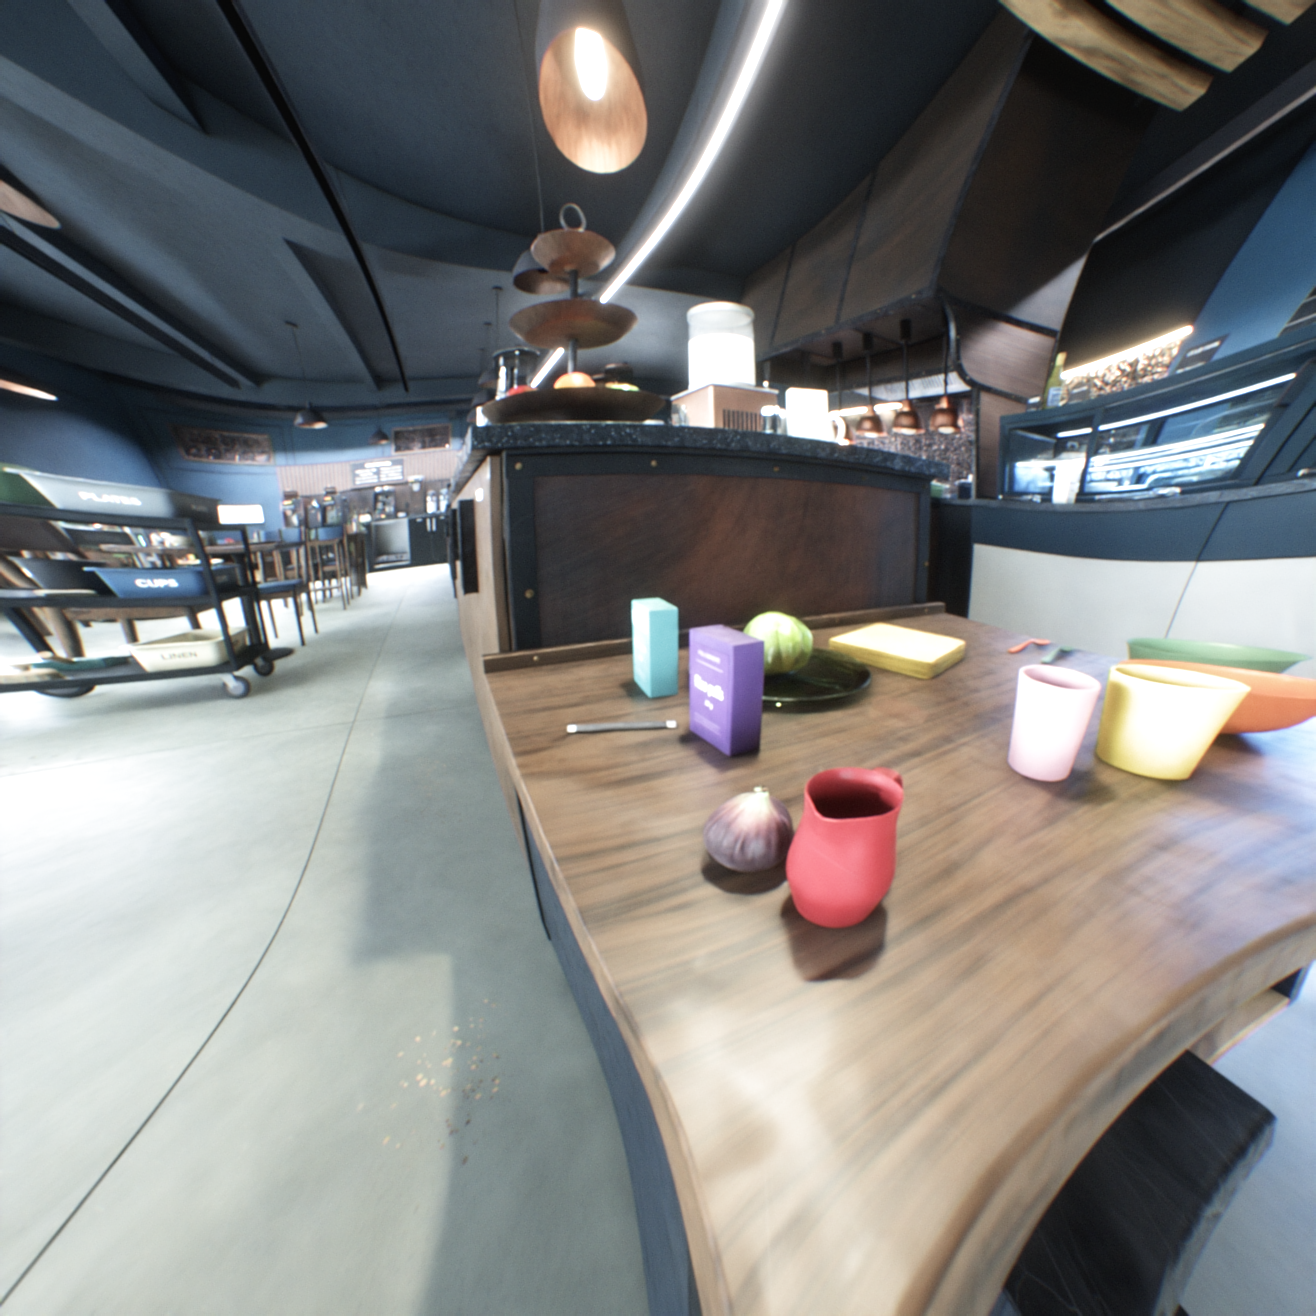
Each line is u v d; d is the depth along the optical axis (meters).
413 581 6.320
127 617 2.385
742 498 0.856
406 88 2.409
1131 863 0.287
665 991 0.224
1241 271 3.221
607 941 0.259
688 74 2.268
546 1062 0.638
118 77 2.590
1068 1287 0.233
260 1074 0.642
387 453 7.886
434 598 4.856
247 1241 0.530
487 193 2.881
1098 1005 0.204
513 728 0.542
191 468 6.719
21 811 1.314
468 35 2.209
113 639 3.473
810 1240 0.141
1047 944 0.230
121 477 6.034
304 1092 0.616
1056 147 2.326
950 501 2.860
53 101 2.615
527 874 1.095
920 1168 0.154
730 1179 0.149
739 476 0.843
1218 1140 0.285
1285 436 1.699
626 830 0.368
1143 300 3.556
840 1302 0.134
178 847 1.096
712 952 0.251
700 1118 0.163
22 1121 0.669
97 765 1.528
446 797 1.398
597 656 0.793
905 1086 0.172
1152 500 1.755
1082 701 0.359
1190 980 0.221
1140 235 3.595
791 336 3.371
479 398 5.091
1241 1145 0.286
